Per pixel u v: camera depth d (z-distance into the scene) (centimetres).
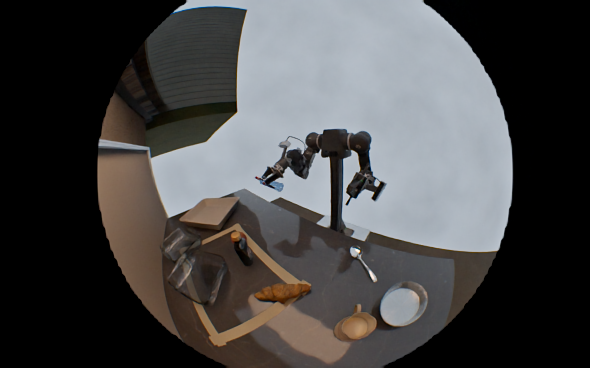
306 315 19.4
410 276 22.4
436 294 9.8
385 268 29.6
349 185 38.0
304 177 80.3
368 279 27.8
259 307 21.1
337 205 79.9
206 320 10.1
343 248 43.1
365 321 13.5
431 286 14.0
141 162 31.2
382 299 17.4
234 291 24.9
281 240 50.5
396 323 9.0
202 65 106.0
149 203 34.2
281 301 22.3
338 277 31.1
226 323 12.4
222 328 10.0
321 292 26.7
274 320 17.4
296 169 68.9
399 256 32.1
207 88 128.1
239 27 112.5
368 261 34.6
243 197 94.1
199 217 63.3
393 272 26.9
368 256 36.8
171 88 82.9
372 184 50.7
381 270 29.4
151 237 23.8
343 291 25.8
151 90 40.1
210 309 15.0
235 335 9.2
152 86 36.7
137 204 20.4
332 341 10.3
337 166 72.7
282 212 72.1
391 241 119.6
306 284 28.1
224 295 22.3
